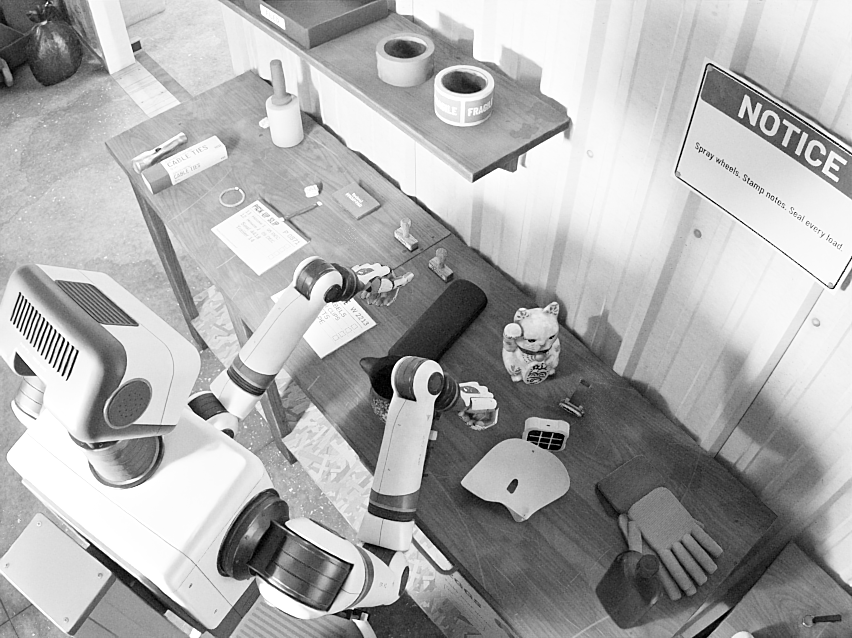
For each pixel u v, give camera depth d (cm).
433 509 123.9
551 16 106.3
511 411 135.8
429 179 163.5
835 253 85.3
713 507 122.9
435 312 144.7
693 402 129.1
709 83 88.0
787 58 78.1
